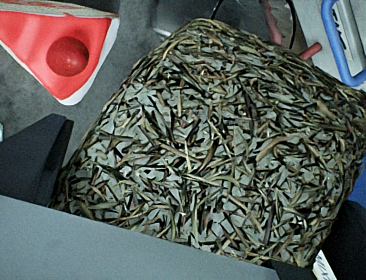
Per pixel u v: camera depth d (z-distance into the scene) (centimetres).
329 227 13.3
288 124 13.8
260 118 13.7
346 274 13.8
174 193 13.0
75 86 40.7
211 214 12.8
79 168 13.4
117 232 6.7
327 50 47.9
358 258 13.5
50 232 6.3
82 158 13.5
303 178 13.2
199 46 15.0
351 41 44.6
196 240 12.7
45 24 38.3
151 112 13.6
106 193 13.2
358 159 14.4
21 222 6.3
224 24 17.0
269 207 12.9
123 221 13.0
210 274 6.5
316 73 16.1
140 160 13.2
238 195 12.9
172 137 13.3
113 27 42.8
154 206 12.9
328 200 13.2
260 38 17.6
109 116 13.7
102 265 6.0
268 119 13.7
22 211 6.5
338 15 44.1
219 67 14.6
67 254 6.0
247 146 13.3
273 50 16.2
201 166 13.0
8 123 45.8
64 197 13.4
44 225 6.4
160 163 13.1
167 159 13.1
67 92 40.6
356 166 14.3
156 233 12.9
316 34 47.9
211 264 6.7
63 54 36.6
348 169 13.9
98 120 13.8
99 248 6.3
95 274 5.8
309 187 13.2
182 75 14.2
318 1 45.2
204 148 13.2
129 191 13.1
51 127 13.5
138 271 6.1
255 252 12.7
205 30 15.8
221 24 16.7
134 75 14.1
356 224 14.2
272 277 6.9
